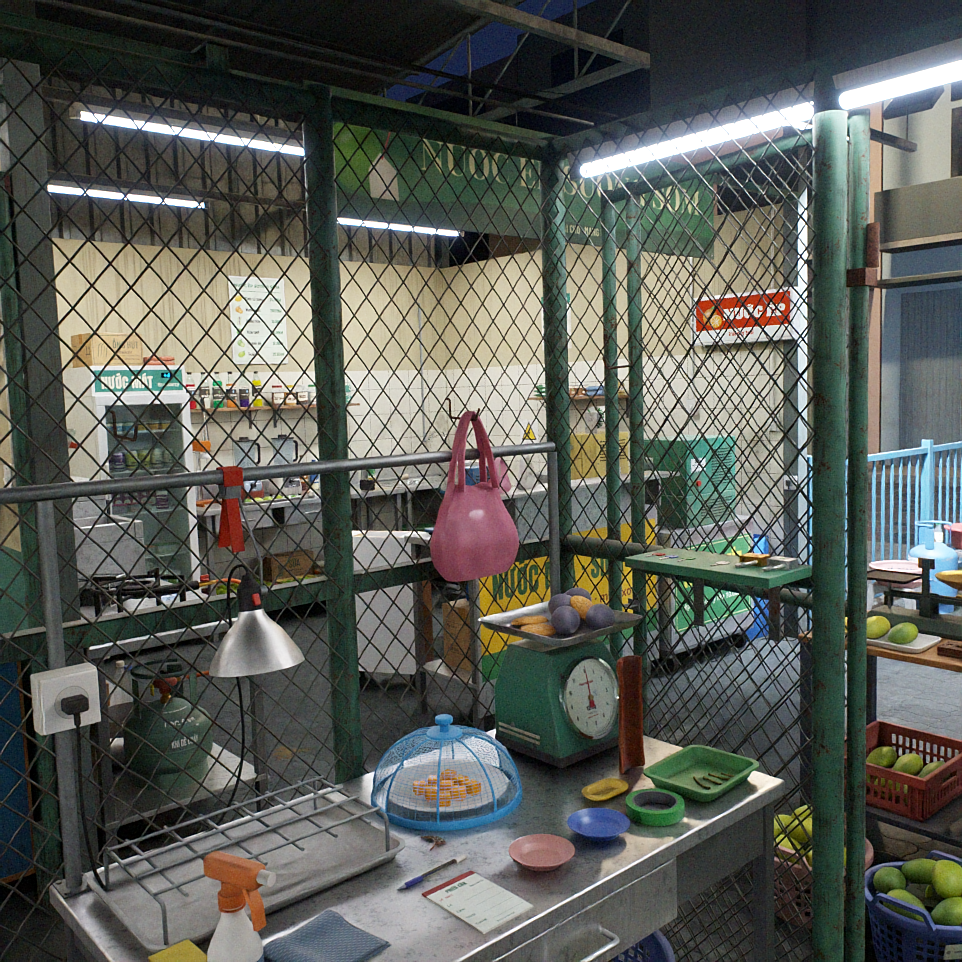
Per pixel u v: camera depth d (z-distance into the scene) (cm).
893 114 510.7
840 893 183.9
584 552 225.2
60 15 690.3
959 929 230.1
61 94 370.5
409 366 771.1
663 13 201.9
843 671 180.2
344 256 732.6
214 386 647.7
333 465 177.6
